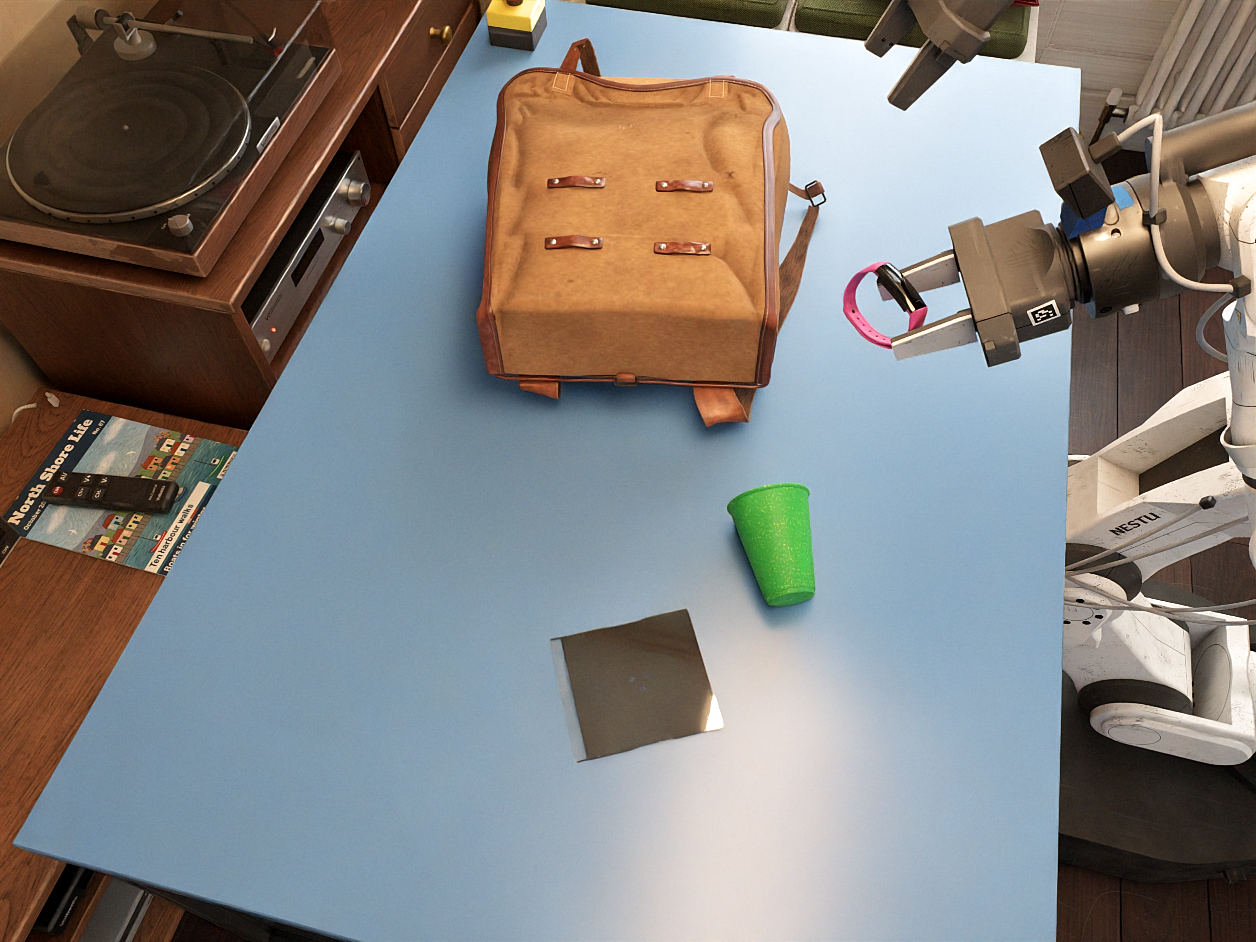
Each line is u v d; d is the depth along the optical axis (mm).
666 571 1022
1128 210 690
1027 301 714
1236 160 682
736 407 1079
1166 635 1409
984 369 1155
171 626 1000
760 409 1131
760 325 1010
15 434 1462
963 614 990
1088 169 637
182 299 1263
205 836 889
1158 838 1444
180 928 1563
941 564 1020
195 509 1381
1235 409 767
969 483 1072
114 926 1380
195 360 1376
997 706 939
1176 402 1095
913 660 965
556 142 1120
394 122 1607
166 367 1412
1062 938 1531
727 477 1082
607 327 1031
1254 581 1848
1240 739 1361
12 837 1153
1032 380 1145
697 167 1092
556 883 861
